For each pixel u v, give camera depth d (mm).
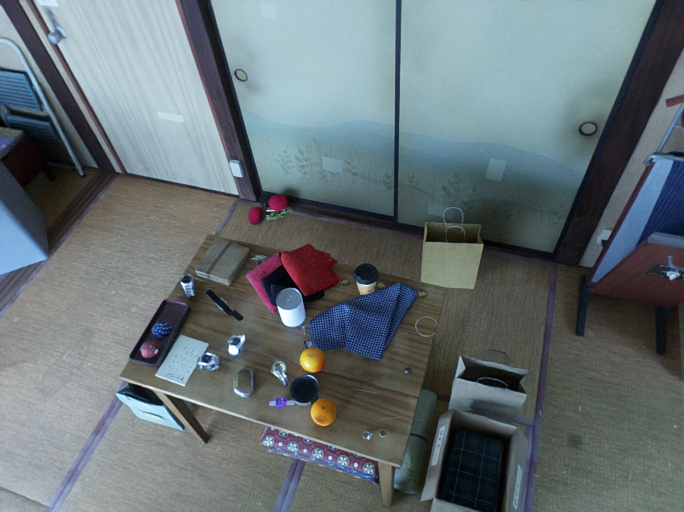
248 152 2762
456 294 2512
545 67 1850
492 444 1934
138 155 3032
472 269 2401
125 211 3015
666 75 1716
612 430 2072
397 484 1928
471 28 1825
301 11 2022
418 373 1528
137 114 2749
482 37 1838
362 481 2018
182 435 2179
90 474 2106
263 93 2411
